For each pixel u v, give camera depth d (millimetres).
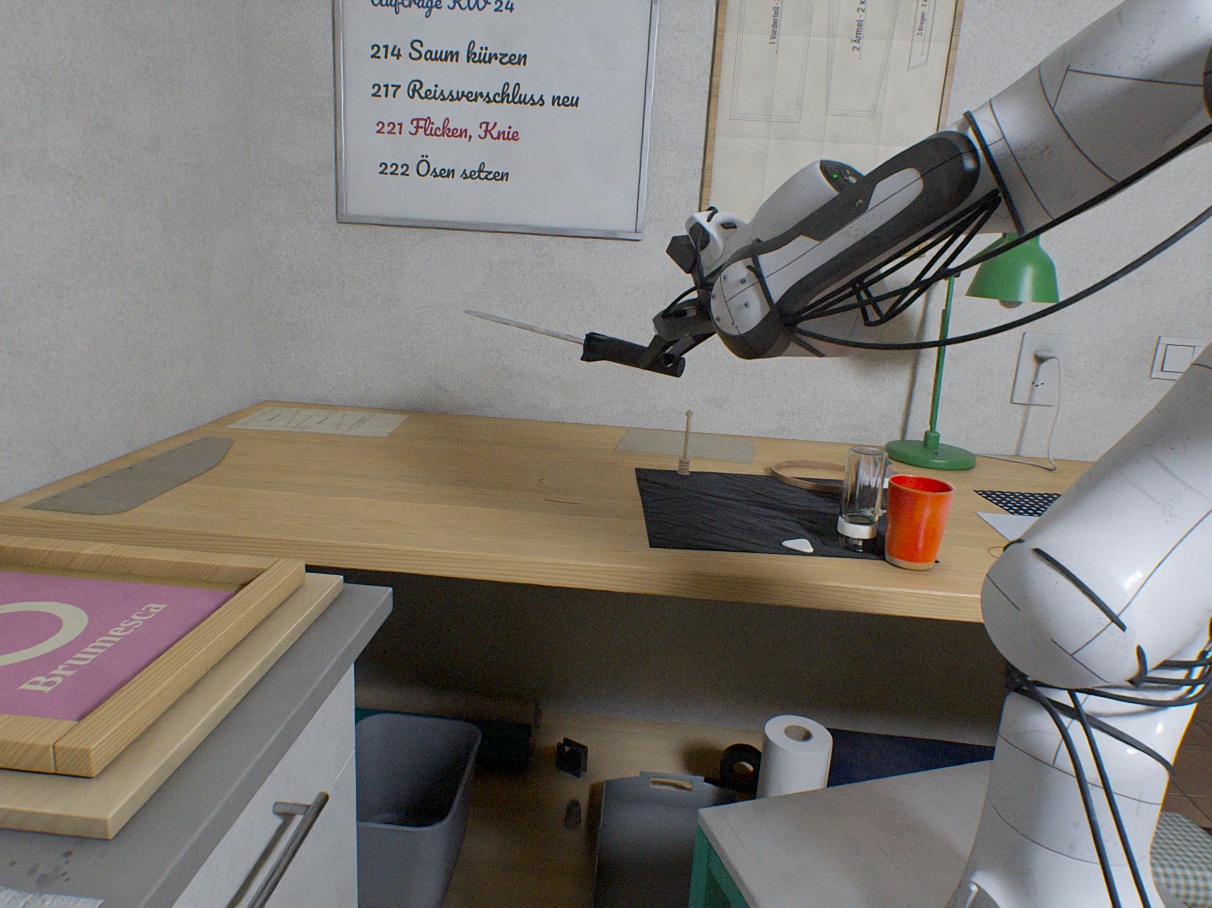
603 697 1911
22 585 823
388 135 1633
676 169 1615
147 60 1327
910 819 819
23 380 1117
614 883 1376
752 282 692
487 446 1499
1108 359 1641
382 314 1730
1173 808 2023
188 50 1437
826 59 1540
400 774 1494
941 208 587
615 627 1865
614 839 1478
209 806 564
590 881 1385
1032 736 590
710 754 1755
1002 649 533
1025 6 1501
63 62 1145
